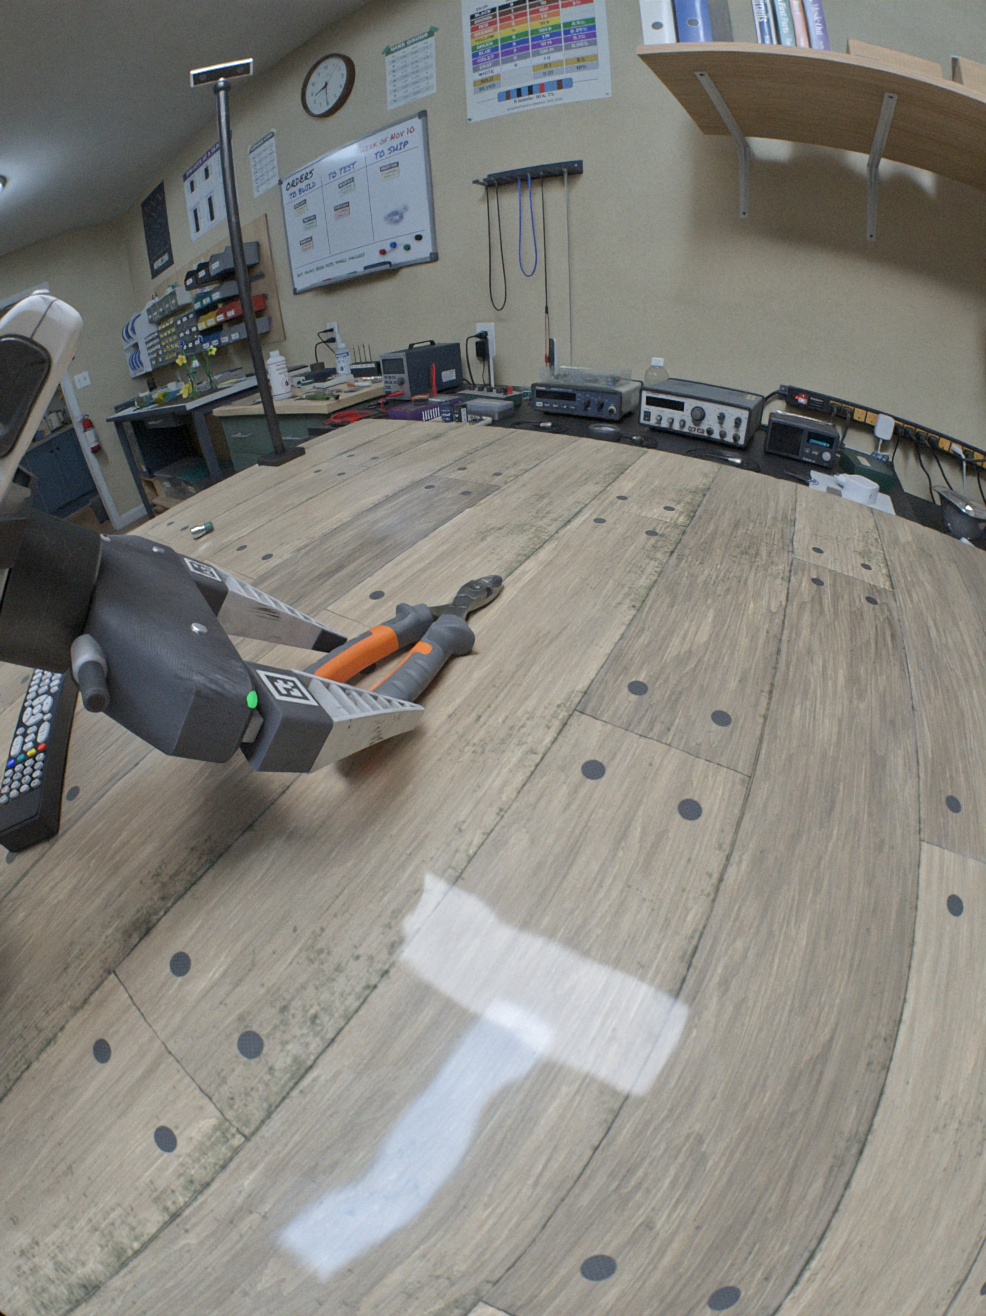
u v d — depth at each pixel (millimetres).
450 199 1055
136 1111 97
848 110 296
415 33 627
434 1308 53
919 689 248
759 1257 55
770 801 206
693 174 717
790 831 192
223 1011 140
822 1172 76
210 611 155
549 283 1112
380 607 345
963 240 444
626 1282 59
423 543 417
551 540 408
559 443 627
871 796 198
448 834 207
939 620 301
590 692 270
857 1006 124
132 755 244
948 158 274
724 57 271
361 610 344
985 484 738
